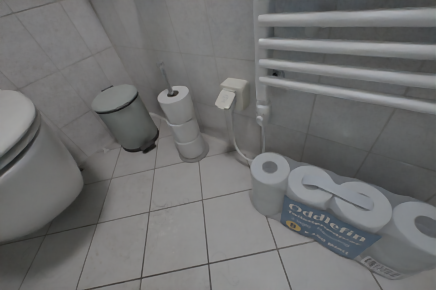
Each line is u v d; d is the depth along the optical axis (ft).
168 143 3.099
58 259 2.074
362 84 1.272
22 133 1.249
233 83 1.847
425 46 0.800
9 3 2.028
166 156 2.895
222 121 2.528
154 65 2.634
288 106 1.742
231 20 1.532
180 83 2.539
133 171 2.799
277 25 1.088
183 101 2.108
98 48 2.807
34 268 2.053
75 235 2.240
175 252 1.906
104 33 2.805
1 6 1.993
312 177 1.483
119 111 2.560
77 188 2.029
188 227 2.061
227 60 1.818
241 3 1.400
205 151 2.776
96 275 1.889
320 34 1.231
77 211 2.477
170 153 2.925
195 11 1.679
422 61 1.031
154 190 2.489
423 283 1.432
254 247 1.808
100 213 2.396
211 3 1.540
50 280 1.936
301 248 1.733
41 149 1.396
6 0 2.006
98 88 2.982
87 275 1.905
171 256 1.887
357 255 1.498
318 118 1.637
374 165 1.608
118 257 1.973
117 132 2.795
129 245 2.040
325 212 1.366
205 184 2.410
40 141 1.407
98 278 1.867
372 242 1.289
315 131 1.743
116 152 3.179
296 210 1.535
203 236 1.966
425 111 0.933
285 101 1.726
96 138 3.209
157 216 2.220
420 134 1.258
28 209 1.436
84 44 2.658
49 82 2.495
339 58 1.254
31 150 1.310
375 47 0.891
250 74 1.764
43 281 1.941
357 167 1.724
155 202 2.358
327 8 1.116
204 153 2.752
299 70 1.175
